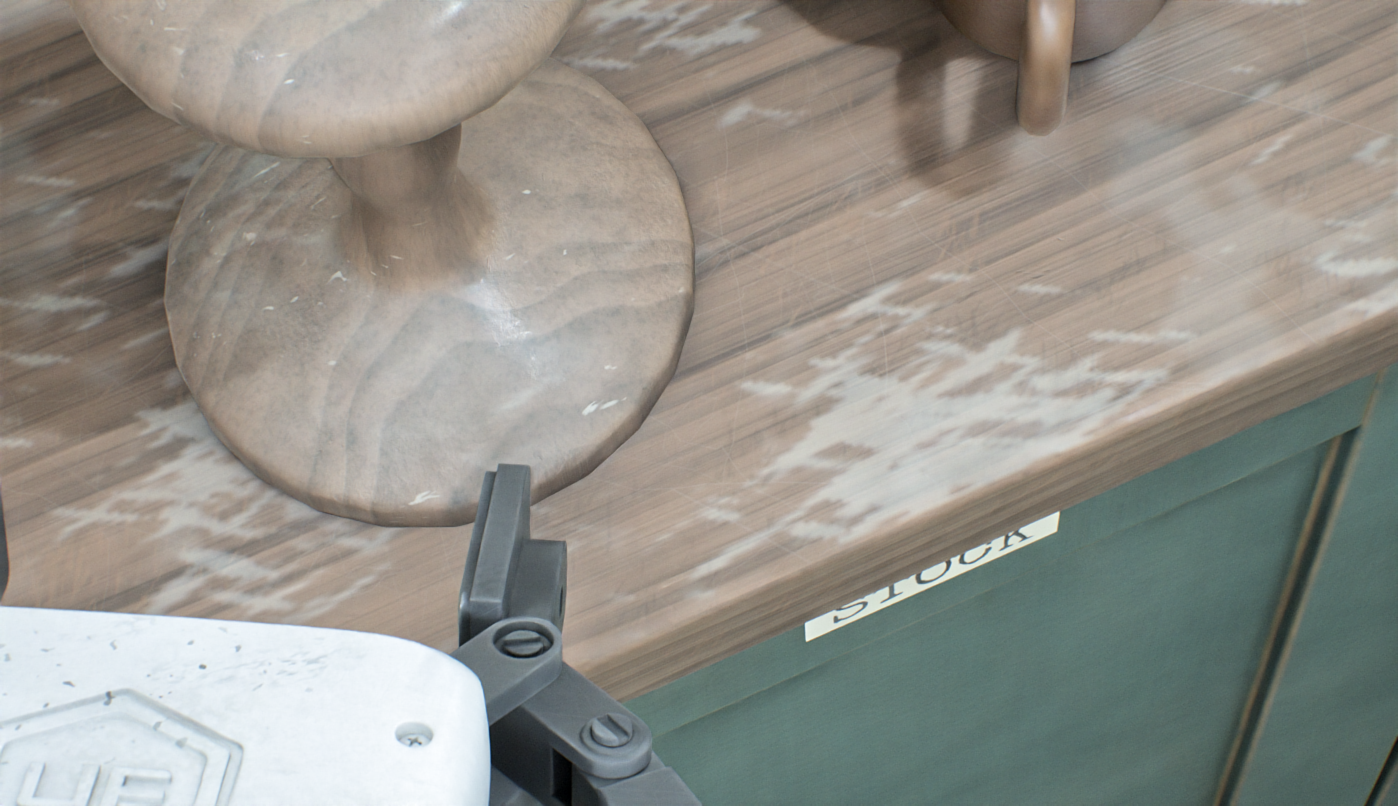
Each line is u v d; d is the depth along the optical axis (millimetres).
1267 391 729
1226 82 748
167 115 579
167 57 571
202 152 753
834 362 721
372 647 452
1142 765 1051
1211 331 720
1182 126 744
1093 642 914
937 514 707
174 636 452
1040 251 731
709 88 754
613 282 712
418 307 702
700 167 745
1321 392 746
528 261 708
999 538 780
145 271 740
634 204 722
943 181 740
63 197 750
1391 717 1108
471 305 703
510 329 703
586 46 761
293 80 566
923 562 728
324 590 703
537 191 716
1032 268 729
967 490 707
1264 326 720
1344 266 726
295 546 708
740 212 739
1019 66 722
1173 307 723
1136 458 730
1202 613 935
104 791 424
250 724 436
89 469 719
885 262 732
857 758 912
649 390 710
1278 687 1010
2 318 737
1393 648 1030
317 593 703
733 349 724
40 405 726
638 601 699
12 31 770
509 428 699
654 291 715
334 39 565
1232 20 755
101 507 715
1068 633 896
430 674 448
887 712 887
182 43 569
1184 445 736
